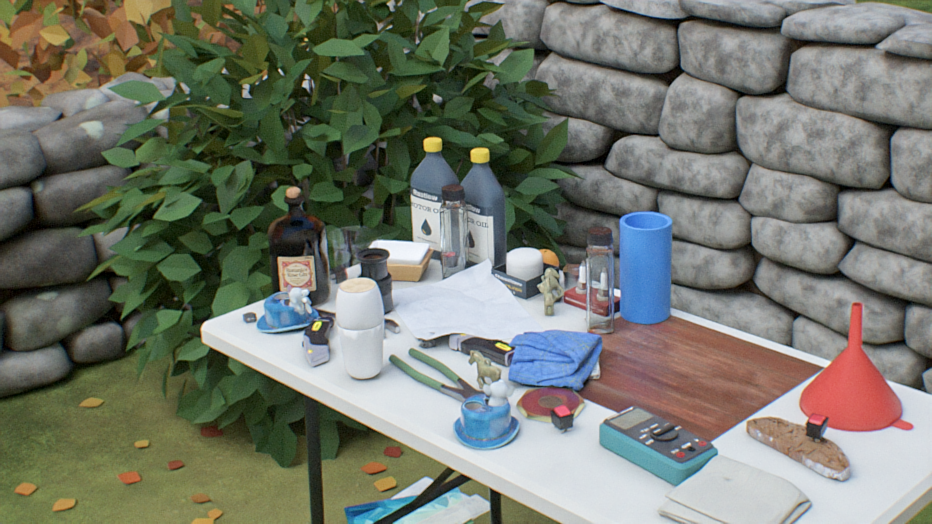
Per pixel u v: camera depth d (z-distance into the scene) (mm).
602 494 1797
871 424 1937
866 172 3397
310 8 3336
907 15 3427
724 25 3662
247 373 3192
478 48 3511
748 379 2098
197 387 3735
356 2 3495
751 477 1776
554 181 4280
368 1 3426
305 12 3333
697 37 3670
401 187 3159
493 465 1880
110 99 4054
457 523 3059
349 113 3277
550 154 3542
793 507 1729
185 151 3479
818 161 3487
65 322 3745
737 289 3914
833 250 3541
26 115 3851
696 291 3929
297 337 2289
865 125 3379
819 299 3596
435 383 2089
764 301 3842
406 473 3275
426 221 2592
